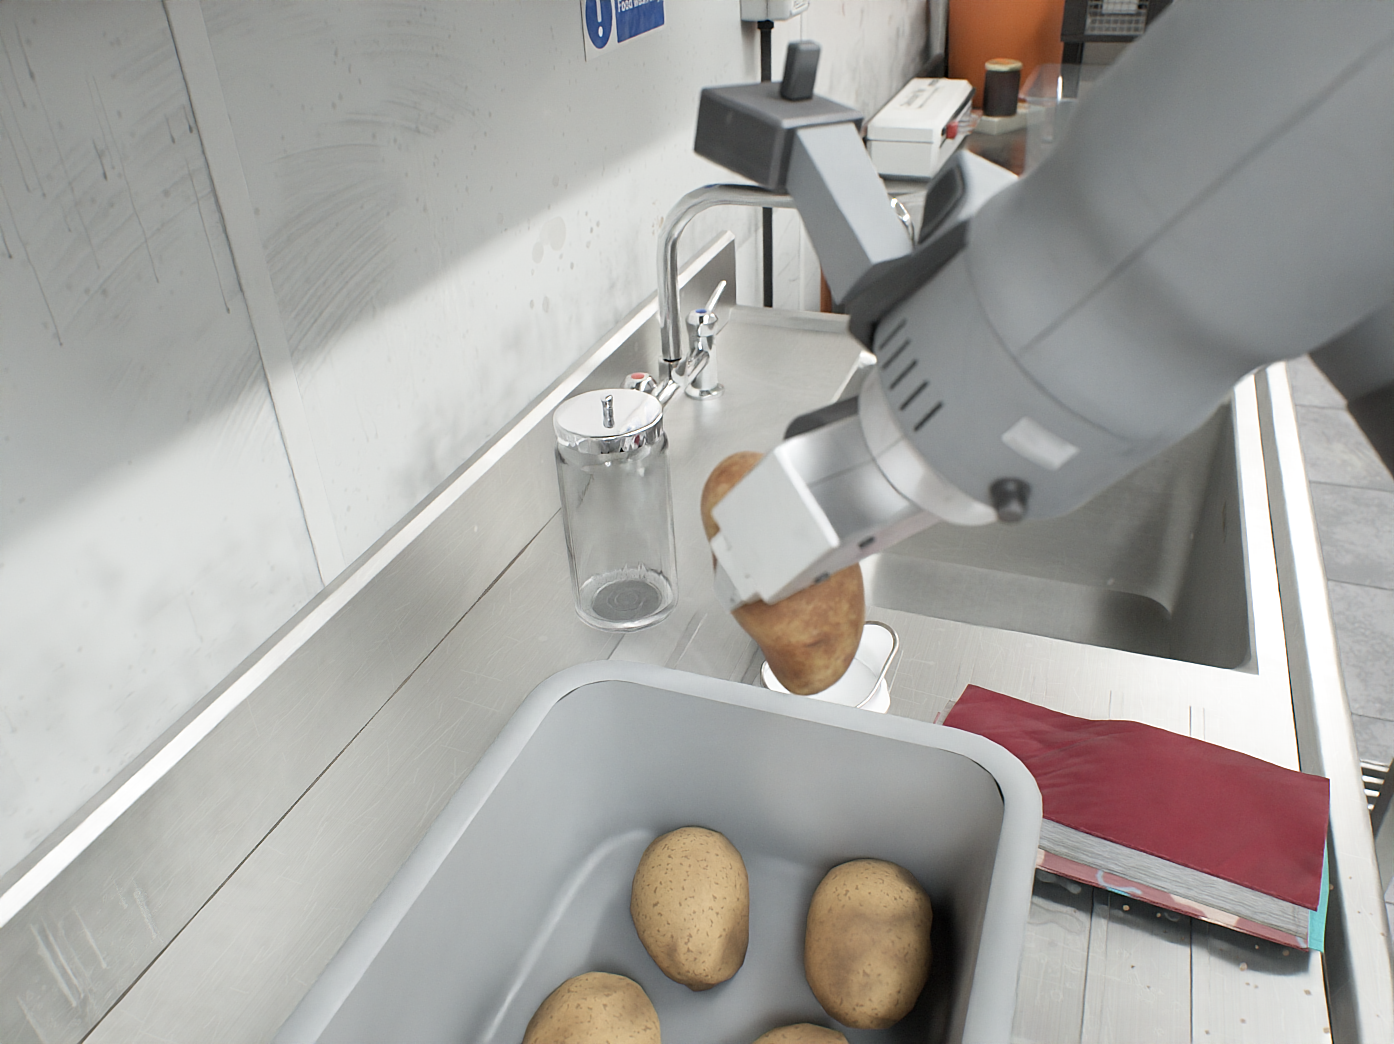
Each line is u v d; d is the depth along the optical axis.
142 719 0.641
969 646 0.868
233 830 0.698
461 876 0.571
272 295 0.683
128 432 0.600
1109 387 0.281
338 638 0.770
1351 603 2.335
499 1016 0.606
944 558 1.475
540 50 0.946
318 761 0.770
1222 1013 0.595
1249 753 0.758
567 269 1.055
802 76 0.372
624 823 0.707
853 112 0.374
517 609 0.934
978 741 0.609
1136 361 0.274
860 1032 0.591
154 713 0.649
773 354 1.367
